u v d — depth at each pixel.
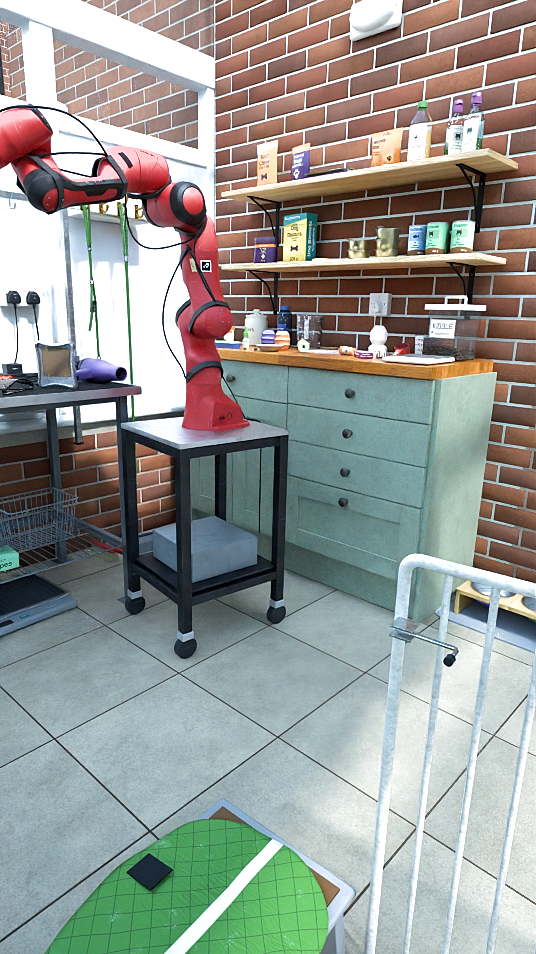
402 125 2.229
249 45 2.633
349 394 2.042
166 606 2.185
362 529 2.161
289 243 2.545
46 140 1.354
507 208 2.033
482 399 2.114
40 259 2.398
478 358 2.203
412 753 1.481
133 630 2.016
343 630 2.049
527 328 2.062
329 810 1.305
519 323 2.077
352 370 2.035
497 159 1.872
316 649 1.929
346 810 1.306
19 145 1.318
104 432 2.636
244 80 2.687
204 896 0.934
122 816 1.276
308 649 1.928
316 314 2.665
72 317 2.276
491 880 1.152
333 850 1.208
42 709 1.609
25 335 2.289
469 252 1.994
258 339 2.768
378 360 2.045
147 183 1.577
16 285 2.192
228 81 2.751
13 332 2.254
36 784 1.356
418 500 1.971
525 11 1.887
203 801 1.320
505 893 1.126
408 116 2.207
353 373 2.052
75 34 2.296
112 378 1.990
